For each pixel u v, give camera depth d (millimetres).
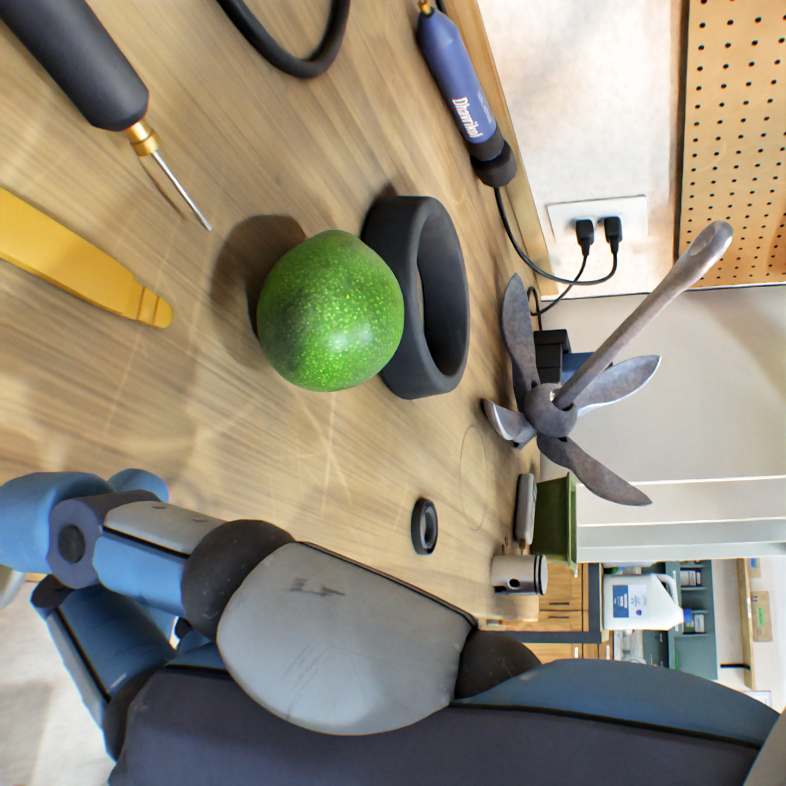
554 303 824
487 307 646
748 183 735
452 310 445
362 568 82
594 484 644
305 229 285
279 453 255
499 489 655
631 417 958
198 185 209
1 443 134
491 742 62
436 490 455
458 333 441
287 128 270
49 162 149
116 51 150
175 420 194
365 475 338
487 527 596
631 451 939
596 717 63
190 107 204
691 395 952
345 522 310
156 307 183
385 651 70
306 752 66
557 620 3344
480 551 565
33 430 143
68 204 155
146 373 182
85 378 159
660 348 989
